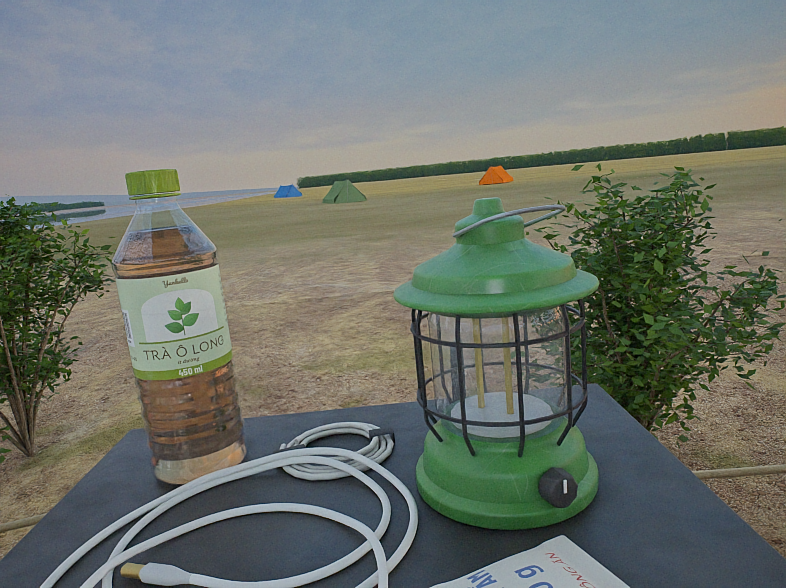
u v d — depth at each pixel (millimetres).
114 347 5143
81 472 2762
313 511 344
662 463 365
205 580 287
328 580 288
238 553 316
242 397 3564
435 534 316
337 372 3861
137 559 320
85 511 376
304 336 4878
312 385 3656
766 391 2914
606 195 2322
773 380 3039
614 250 2289
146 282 364
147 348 374
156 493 390
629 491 338
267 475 400
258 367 4142
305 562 303
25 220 2856
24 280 2781
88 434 3219
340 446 433
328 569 289
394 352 4180
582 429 422
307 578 285
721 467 2264
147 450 459
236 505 365
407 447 421
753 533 291
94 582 293
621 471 361
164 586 295
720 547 284
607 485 347
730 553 279
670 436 2550
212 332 388
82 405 3705
